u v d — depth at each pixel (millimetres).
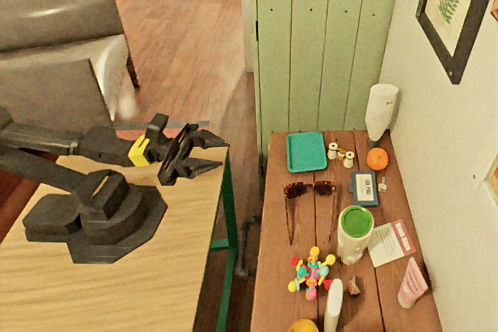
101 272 836
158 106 2203
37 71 1399
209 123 2154
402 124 1111
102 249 868
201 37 2883
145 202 939
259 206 1765
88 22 1901
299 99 1404
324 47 1292
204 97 2329
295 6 1175
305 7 1184
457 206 730
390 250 899
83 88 1510
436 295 818
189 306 806
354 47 1315
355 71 1379
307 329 670
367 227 808
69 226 871
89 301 788
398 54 1179
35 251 852
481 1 631
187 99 2290
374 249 895
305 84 1368
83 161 1060
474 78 681
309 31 1239
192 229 944
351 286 809
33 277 809
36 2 1775
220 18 3169
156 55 2606
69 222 867
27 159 797
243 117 2238
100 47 1886
